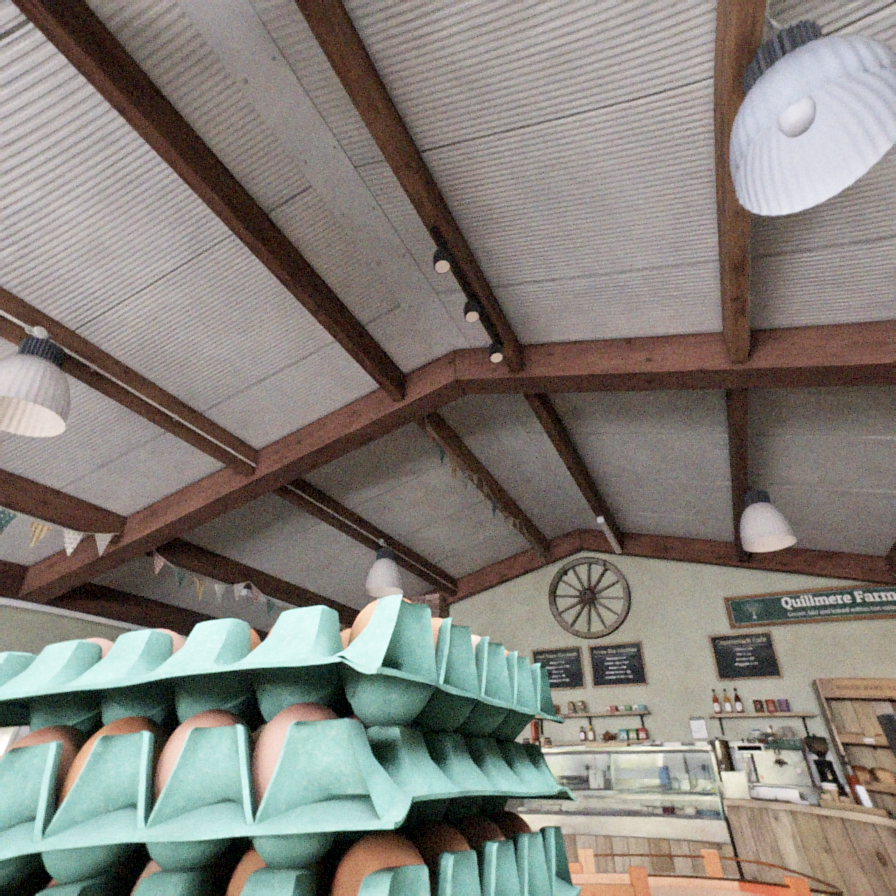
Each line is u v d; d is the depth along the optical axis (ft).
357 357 13.861
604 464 20.019
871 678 19.881
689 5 7.443
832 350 11.489
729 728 21.901
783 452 16.636
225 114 9.776
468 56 8.468
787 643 22.291
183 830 0.820
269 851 0.815
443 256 10.354
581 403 16.606
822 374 11.680
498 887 1.098
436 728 1.094
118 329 12.555
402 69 8.861
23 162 9.790
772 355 11.922
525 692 1.406
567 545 26.892
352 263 12.617
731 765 20.748
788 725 21.278
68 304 11.836
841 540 21.467
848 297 10.996
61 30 8.112
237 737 0.890
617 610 25.211
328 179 11.018
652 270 11.404
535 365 14.187
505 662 1.271
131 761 0.958
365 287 13.197
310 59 9.068
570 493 23.233
